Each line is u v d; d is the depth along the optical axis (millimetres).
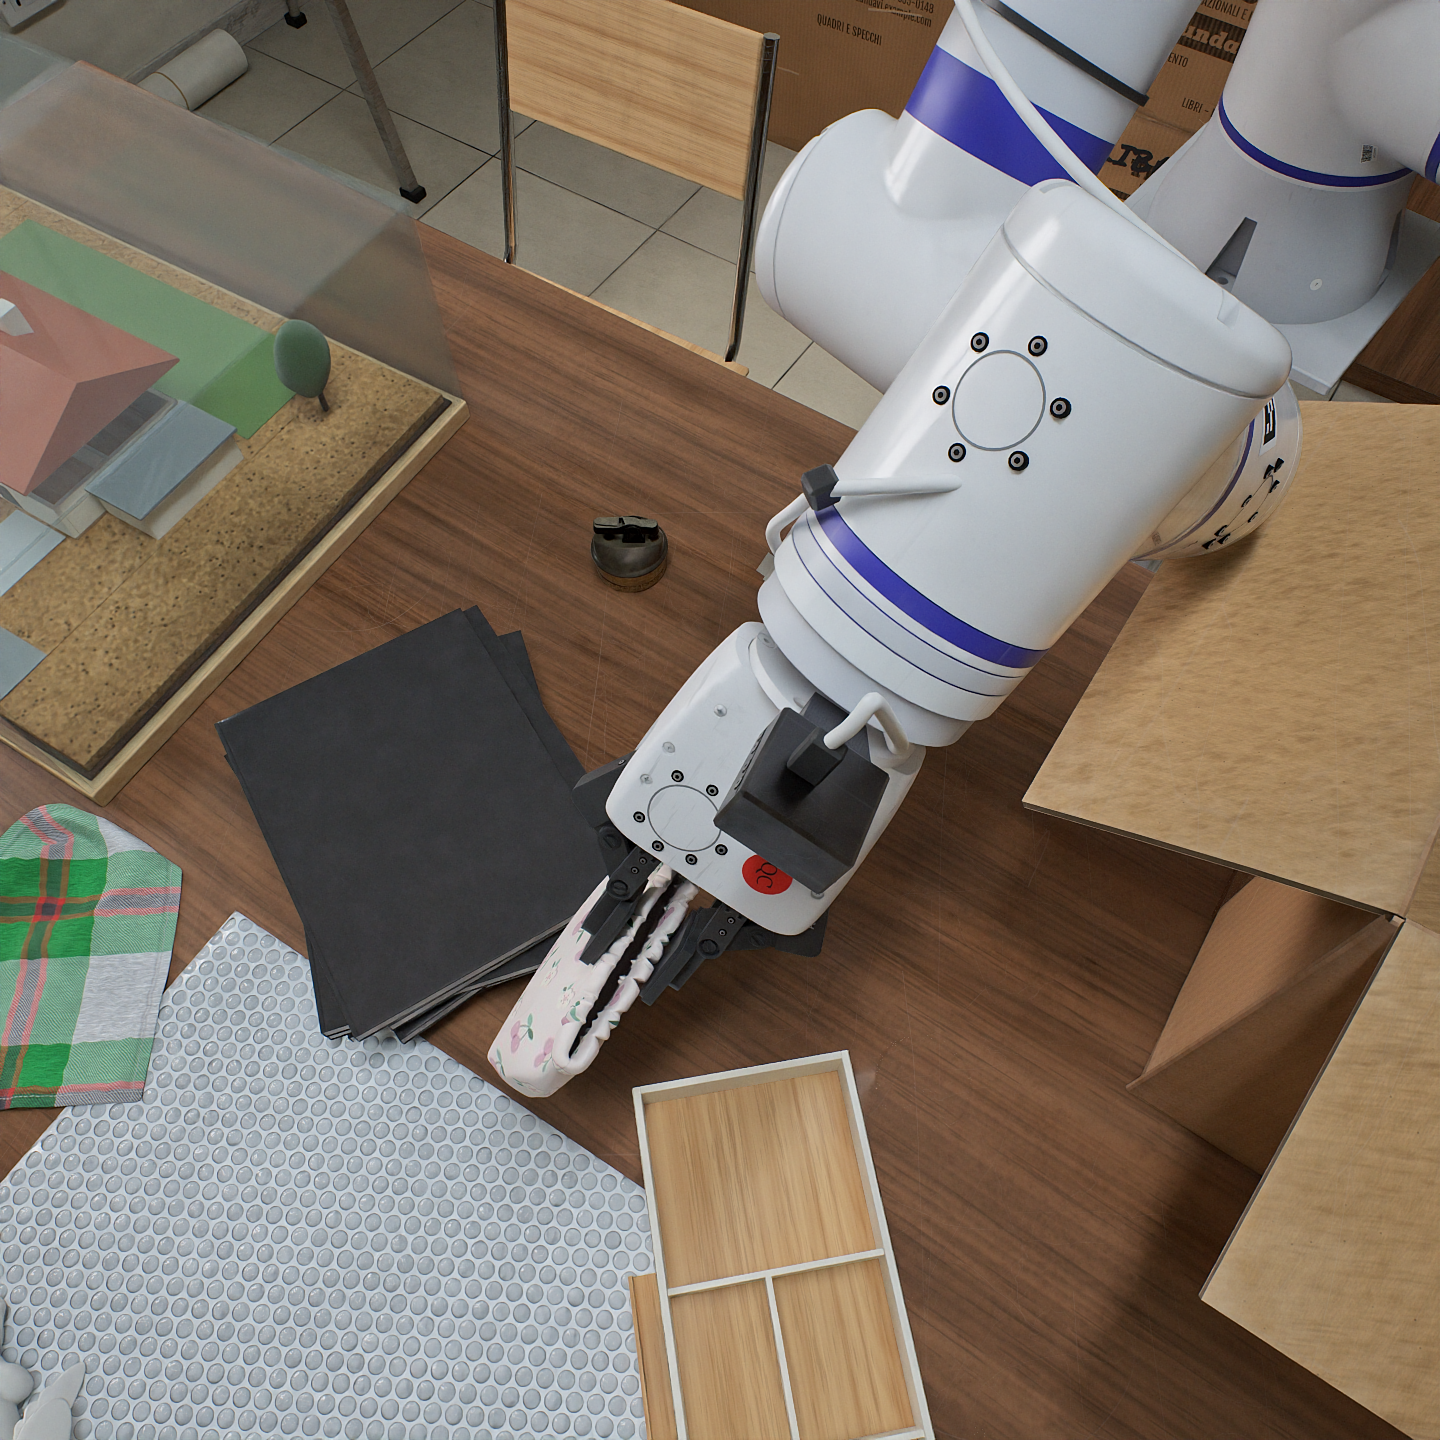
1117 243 314
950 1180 631
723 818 353
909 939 698
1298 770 450
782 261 514
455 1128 644
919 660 374
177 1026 674
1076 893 712
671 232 2143
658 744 444
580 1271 608
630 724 774
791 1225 614
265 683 793
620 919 491
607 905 500
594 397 921
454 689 724
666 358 942
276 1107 651
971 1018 675
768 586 414
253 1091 655
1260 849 434
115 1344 594
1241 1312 378
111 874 718
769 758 353
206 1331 599
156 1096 655
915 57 1964
